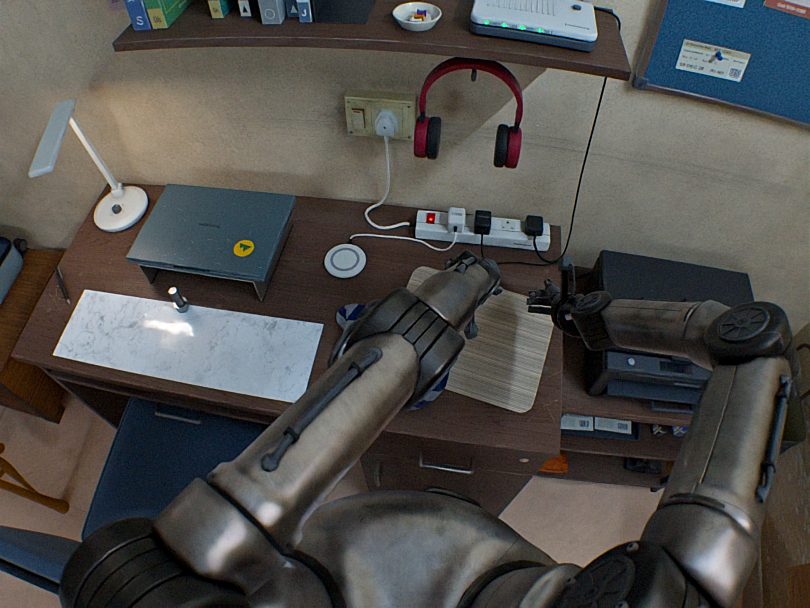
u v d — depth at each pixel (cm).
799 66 72.1
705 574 29.4
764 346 43.1
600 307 73.3
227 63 98.3
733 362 45.0
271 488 35.7
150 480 118.9
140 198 125.6
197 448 123.0
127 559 30.8
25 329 108.0
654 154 99.0
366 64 94.6
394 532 48.9
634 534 151.1
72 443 170.8
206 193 115.2
